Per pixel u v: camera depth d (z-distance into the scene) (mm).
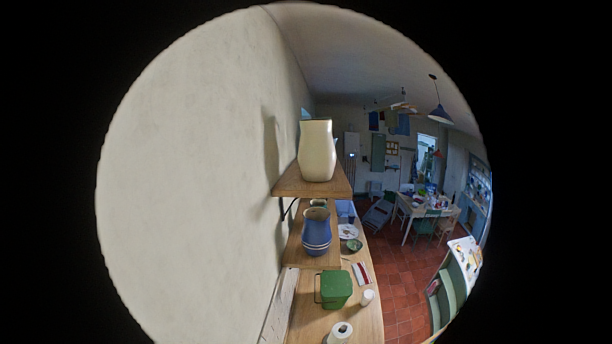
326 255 676
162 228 134
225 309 239
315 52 856
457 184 2709
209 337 167
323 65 1146
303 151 519
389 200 4211
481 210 1470
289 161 810
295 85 926
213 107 207
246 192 355
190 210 184
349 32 460
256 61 318
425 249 2285
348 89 2055
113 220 63
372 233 3008
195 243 191
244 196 346
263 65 368
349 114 3758
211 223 231
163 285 119
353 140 3793
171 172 148
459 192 2625
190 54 107
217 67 182
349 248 1357
